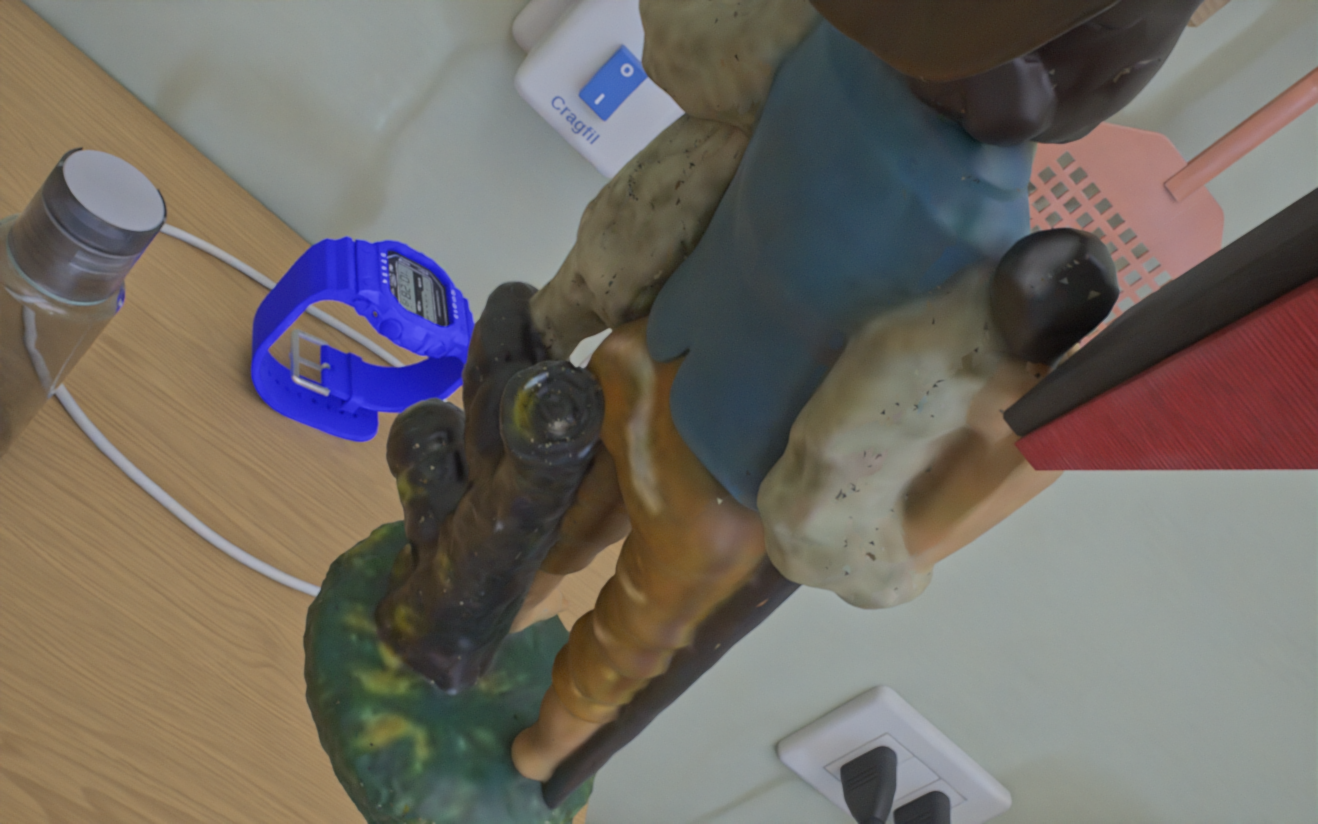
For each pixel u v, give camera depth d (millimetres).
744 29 88
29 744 288
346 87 452
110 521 341
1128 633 569
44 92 422
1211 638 566
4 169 387
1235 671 576
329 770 348
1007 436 79
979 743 624
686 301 97
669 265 105
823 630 589
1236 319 54
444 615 140
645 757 659
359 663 149
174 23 444
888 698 602
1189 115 424
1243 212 443
